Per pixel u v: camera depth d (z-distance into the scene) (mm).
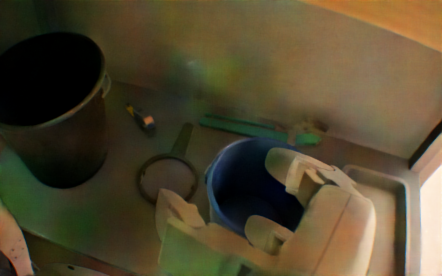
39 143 610
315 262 131
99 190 797
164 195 202
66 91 841
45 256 856
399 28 124
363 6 122
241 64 896
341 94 885
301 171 244
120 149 867
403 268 704
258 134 914
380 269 737
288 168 245
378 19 124
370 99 869
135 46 933
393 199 851
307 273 126
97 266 863
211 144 902
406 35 125
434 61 712
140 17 850
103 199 785
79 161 725
